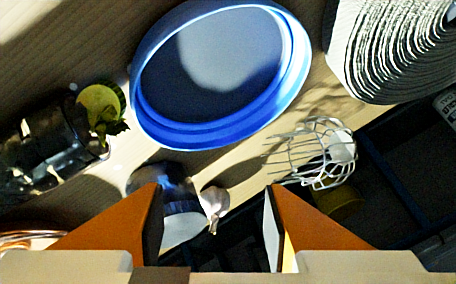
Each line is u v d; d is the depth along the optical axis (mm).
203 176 544
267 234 136
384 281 75
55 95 342
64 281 72
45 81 327
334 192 2068
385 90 449
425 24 381
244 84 417
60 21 291
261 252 2597
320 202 2115
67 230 489
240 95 430
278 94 431
